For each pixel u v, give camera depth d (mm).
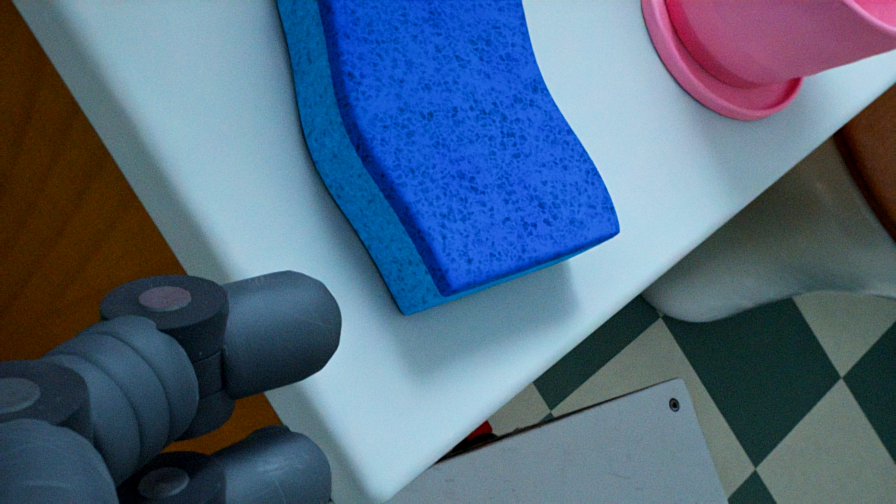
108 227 411
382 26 360
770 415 1571
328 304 228
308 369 226
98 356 199
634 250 422
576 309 403
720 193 451
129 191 393
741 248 1357
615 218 385
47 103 402
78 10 344
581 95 430
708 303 1476
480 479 968
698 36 452
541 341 392
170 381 205
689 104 456
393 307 368
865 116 1085
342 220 368
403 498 929
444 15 373
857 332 1696
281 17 374
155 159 346
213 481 220
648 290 1500
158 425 202
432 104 361
